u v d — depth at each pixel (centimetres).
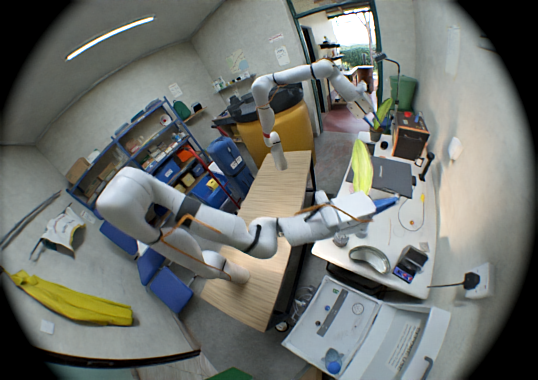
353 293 54.7
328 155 205.4
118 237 121.9
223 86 251.2
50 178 73.4
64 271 43.7
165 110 215.0
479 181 17.7
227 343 93.1
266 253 29.9
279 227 33.5
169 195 24.1
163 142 226.5
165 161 242.7
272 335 90.0
